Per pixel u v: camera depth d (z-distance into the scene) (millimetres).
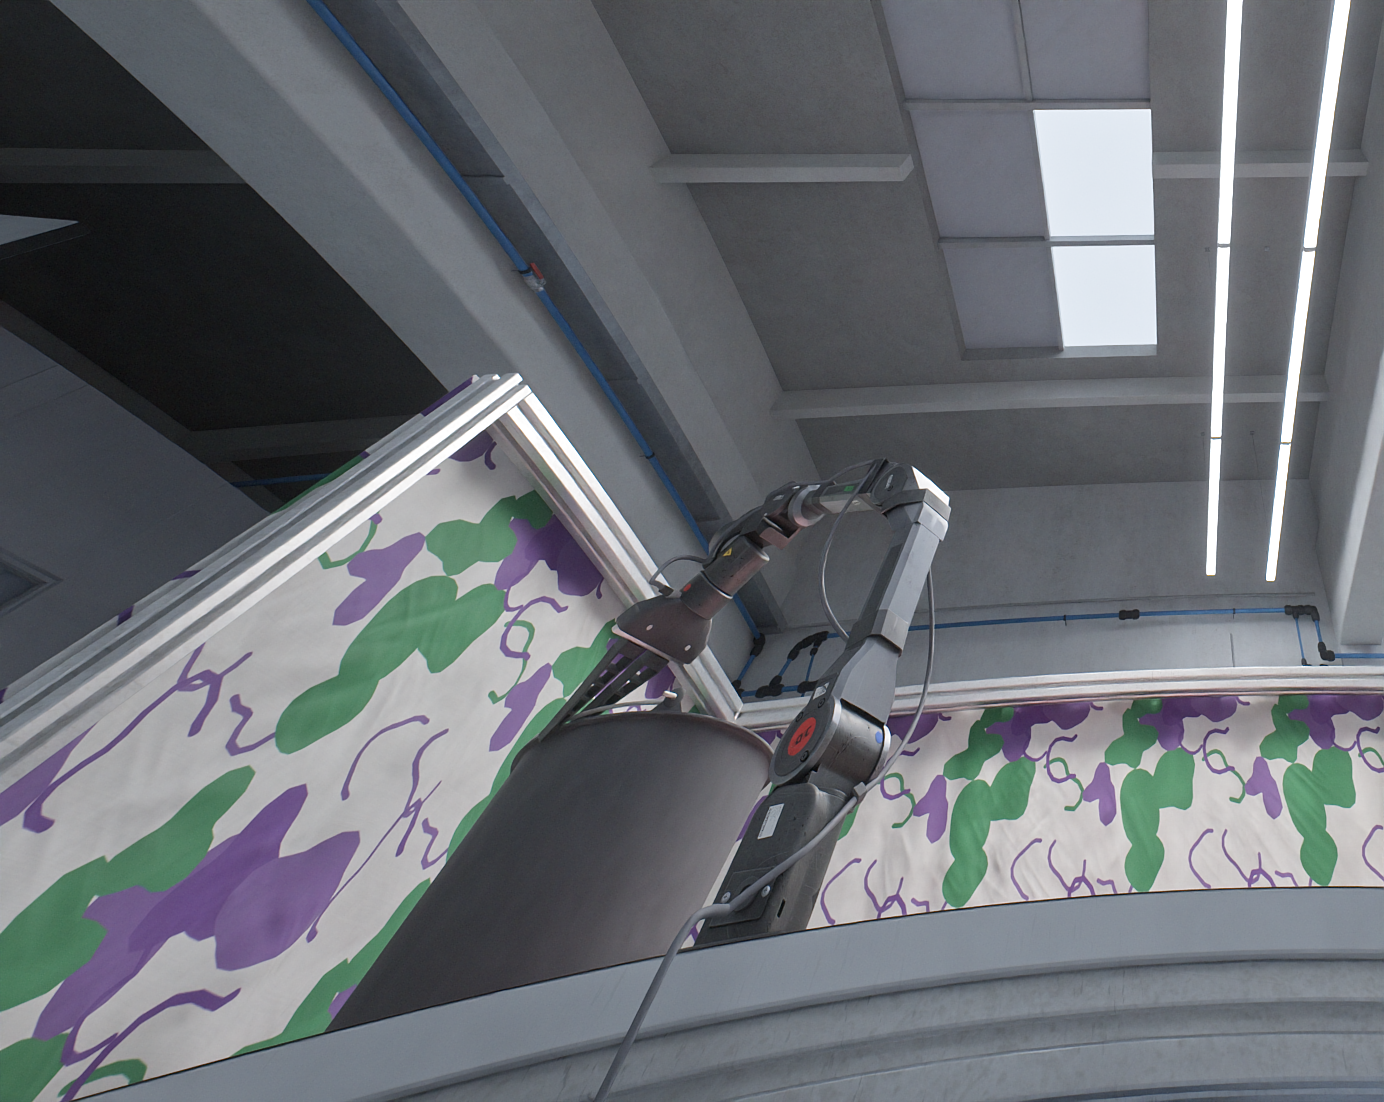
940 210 4565
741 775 915
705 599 947
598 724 876
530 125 3238
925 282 4718
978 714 1550
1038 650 4827
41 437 3174
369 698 938
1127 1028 498
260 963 877
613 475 3664
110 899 781
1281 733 1513
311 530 825
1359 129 4184
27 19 3732
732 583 968
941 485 5904
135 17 2375
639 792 838
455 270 2943
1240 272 4765
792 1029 498
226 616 775
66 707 701
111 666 718
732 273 4618
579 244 3452
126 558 3372
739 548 983
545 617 1135
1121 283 4956
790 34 3769
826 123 4054
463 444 955
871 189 4304
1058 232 4691
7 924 740
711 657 1429
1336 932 519
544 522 1123
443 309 2990
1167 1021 500
